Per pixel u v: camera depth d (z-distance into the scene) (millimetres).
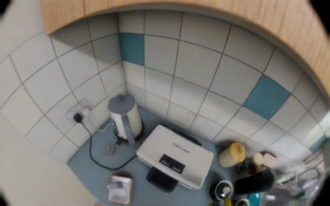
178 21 283
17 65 106
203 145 551
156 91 553
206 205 330
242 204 250
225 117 424
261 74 240
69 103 354
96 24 303
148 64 466
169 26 309
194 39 301
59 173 361
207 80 371
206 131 544
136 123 486
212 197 347
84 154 461
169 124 638
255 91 283
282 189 257
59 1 53
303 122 173
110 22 351
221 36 249
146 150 413
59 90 293
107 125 602
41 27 132
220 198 302
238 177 408
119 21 377
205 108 456
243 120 378
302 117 174
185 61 370
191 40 308
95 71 417
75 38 263
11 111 114
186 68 386
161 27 324
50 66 225
